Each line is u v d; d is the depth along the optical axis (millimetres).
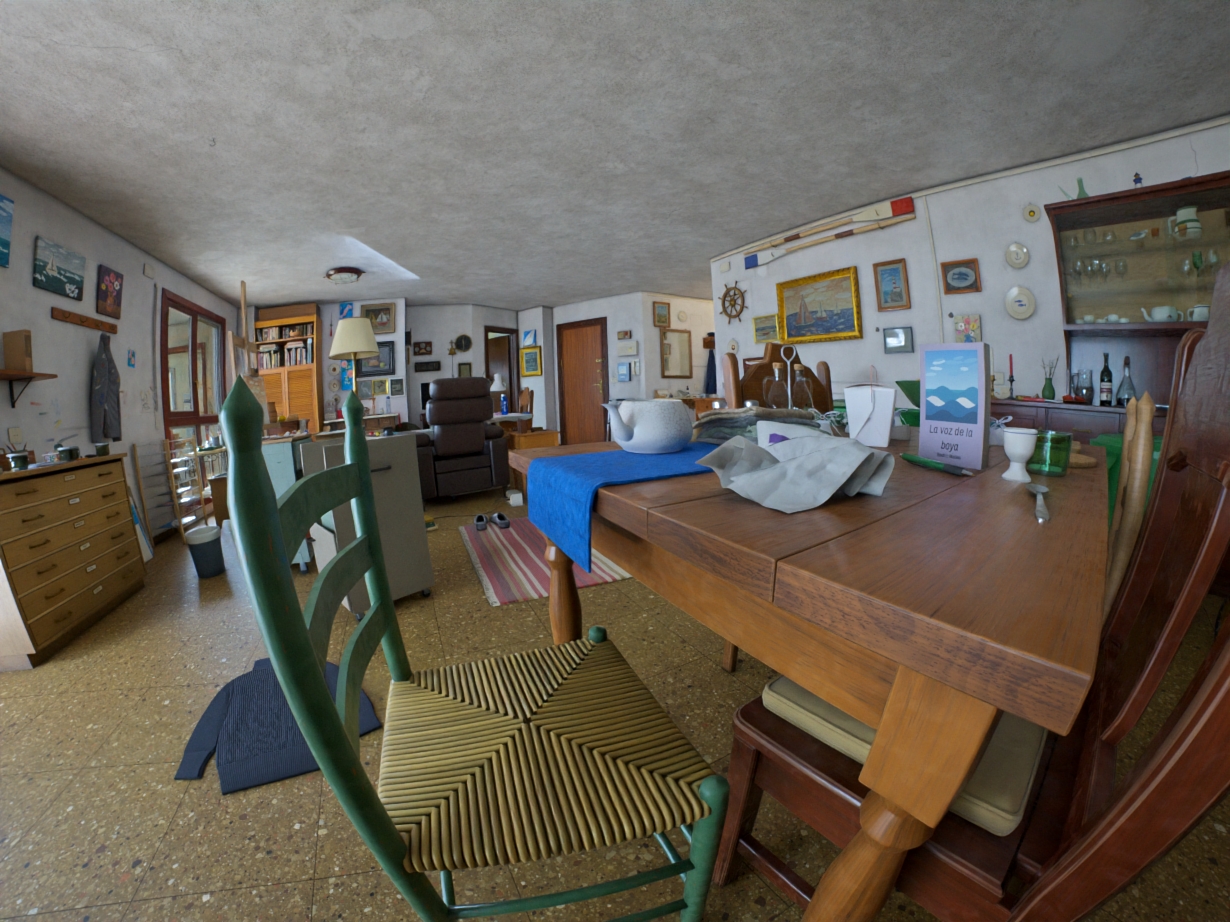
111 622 1036
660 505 376
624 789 374
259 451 206
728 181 2628
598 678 589
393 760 389
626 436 641
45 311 1007
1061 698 90
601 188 2777
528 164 2326
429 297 5491
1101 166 1116
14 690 512
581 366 6948
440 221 3039
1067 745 258
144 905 258
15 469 678
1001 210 1761
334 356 2815
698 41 1221
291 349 4407
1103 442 971
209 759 617
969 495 336
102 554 1101
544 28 1124
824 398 1292
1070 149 1202
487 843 293
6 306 775
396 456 1609
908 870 241
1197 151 694
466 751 417
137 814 398
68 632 825
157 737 611
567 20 1090
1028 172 1509
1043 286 1657
